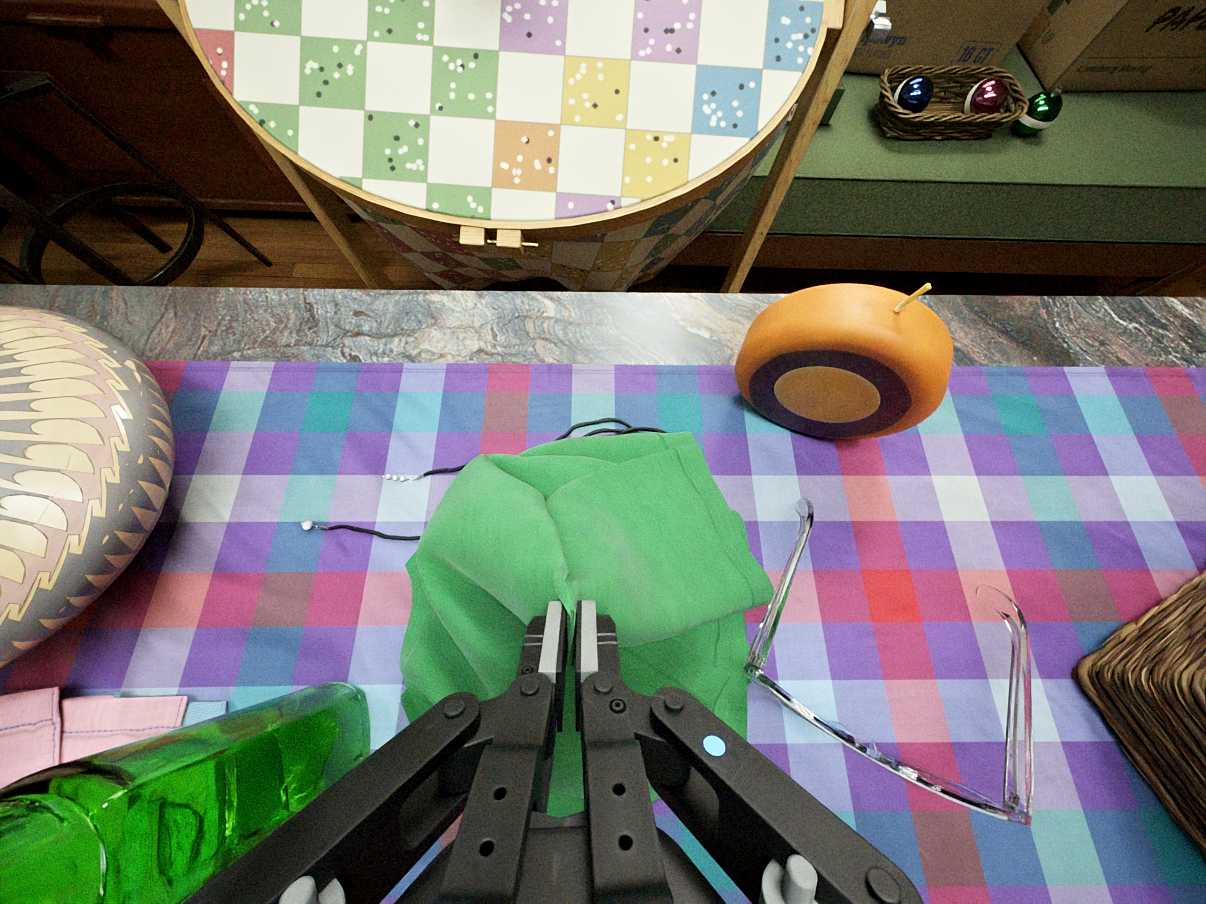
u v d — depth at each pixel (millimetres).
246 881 71
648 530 248
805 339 229
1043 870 235
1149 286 1107
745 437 317
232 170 1157
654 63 390
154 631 265
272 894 70
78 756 230
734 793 87
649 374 334
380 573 279
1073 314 363
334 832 78
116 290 350
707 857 233
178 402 317
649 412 323
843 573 286
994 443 320
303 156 396
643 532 245
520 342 342
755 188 853
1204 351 353
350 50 391
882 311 214
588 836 79
